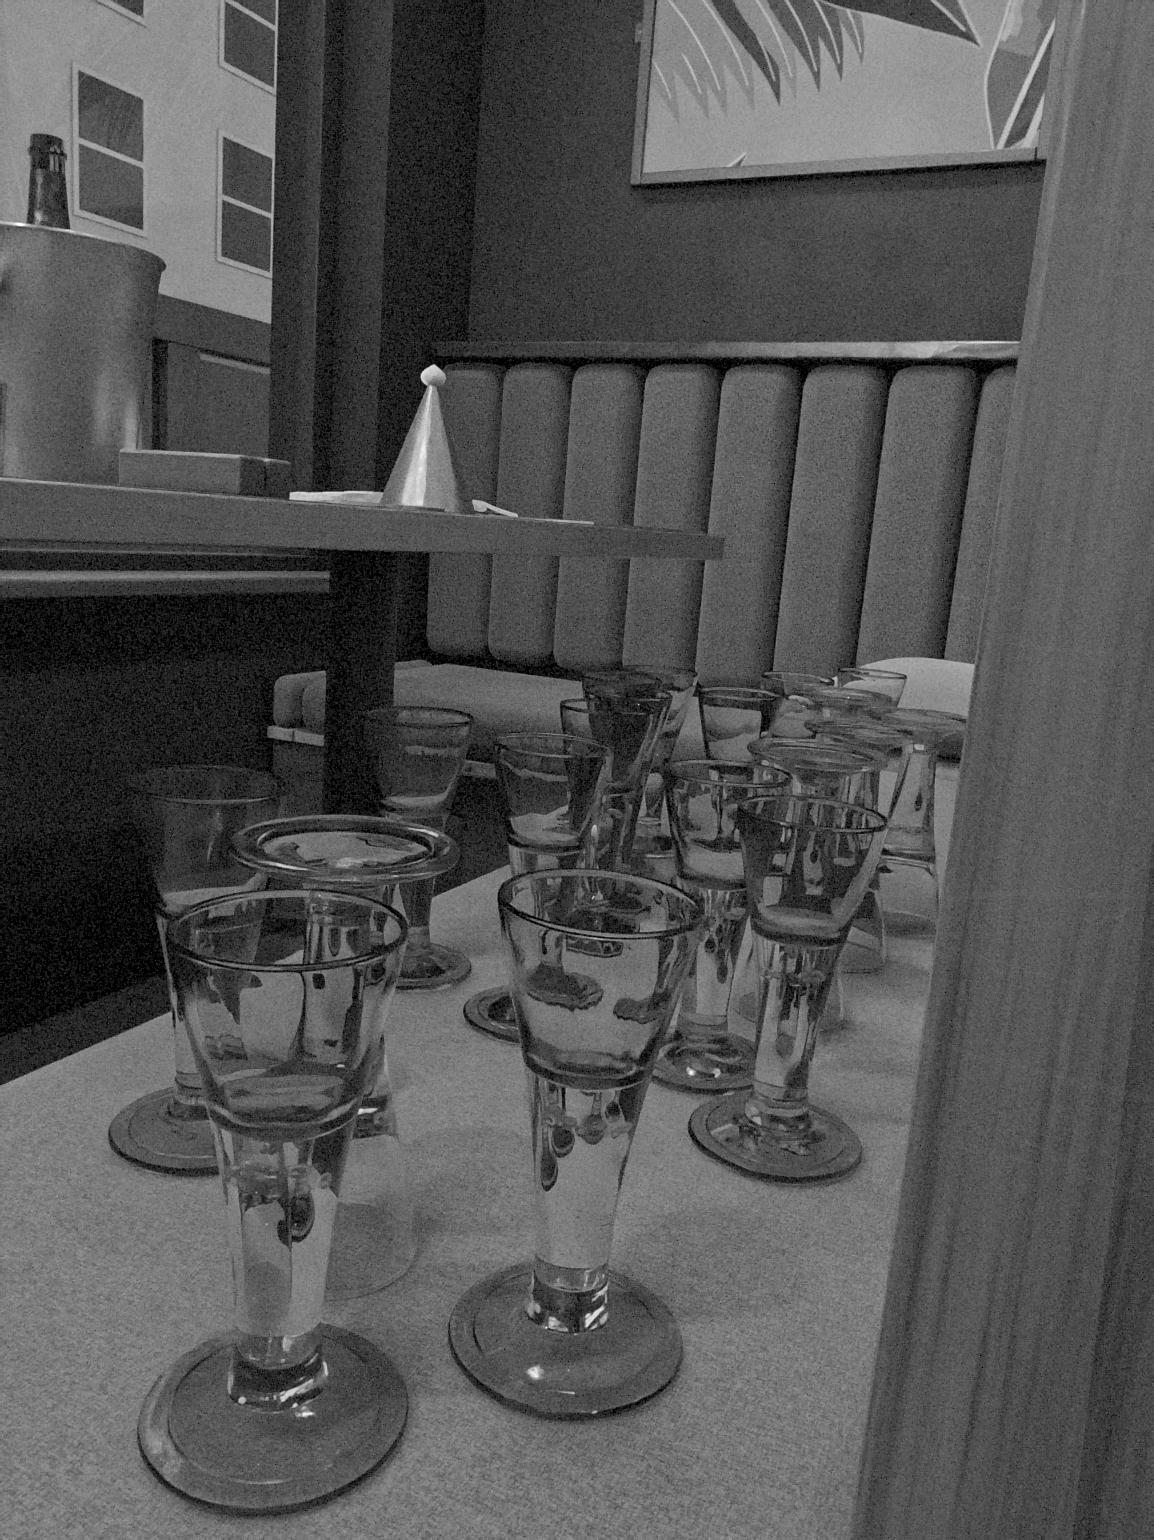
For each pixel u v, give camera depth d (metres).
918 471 1.939
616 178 2.237
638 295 2.252
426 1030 0.662
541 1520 0.341
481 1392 0.390
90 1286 0.428
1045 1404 0.149
